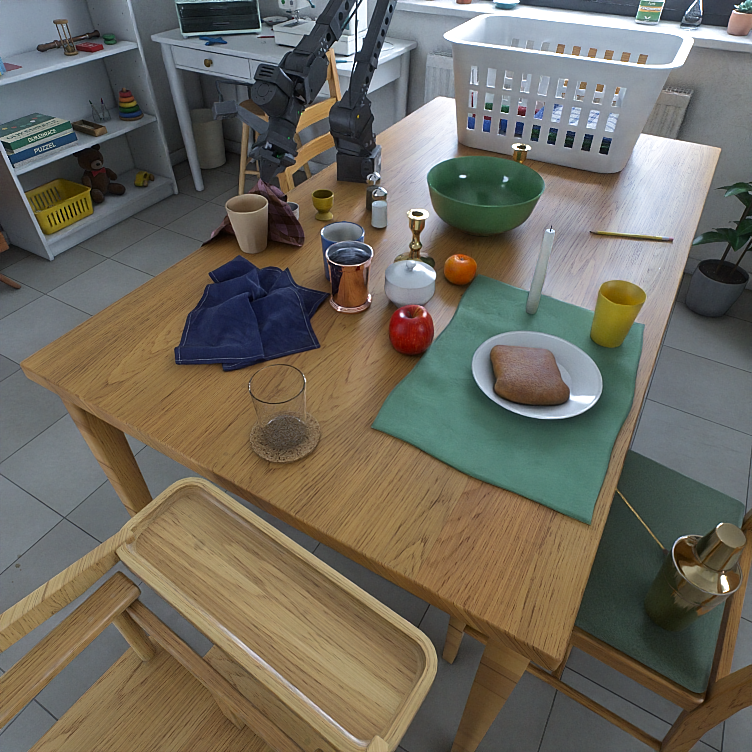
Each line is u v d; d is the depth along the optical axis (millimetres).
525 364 850
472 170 1268
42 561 1438
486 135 1514
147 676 727
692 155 1533
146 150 2901
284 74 1032
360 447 770
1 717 545
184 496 716
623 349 922
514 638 584
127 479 1111
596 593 900
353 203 1310
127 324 968
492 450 764
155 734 679
